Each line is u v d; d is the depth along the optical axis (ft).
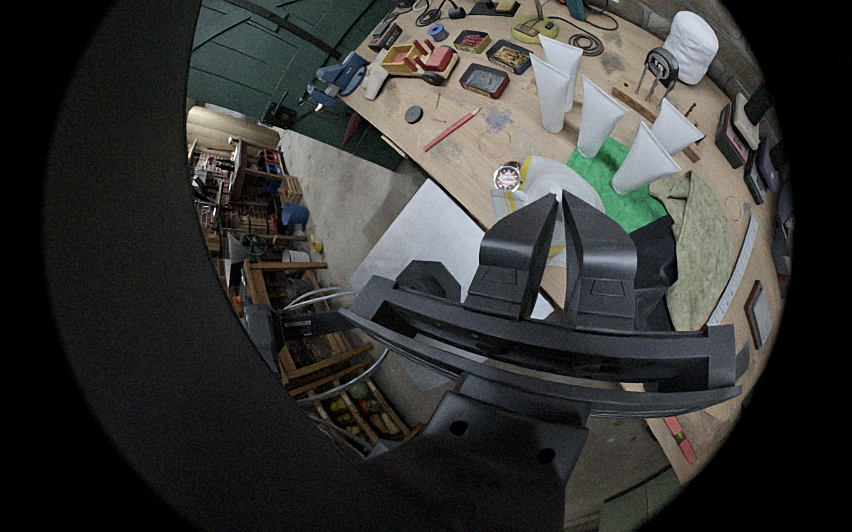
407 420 4.562
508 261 0.224
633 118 0.708
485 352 0.241
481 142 1.251
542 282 0.990
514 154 1.132
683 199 0.511
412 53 1.387
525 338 0.166
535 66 0.655
